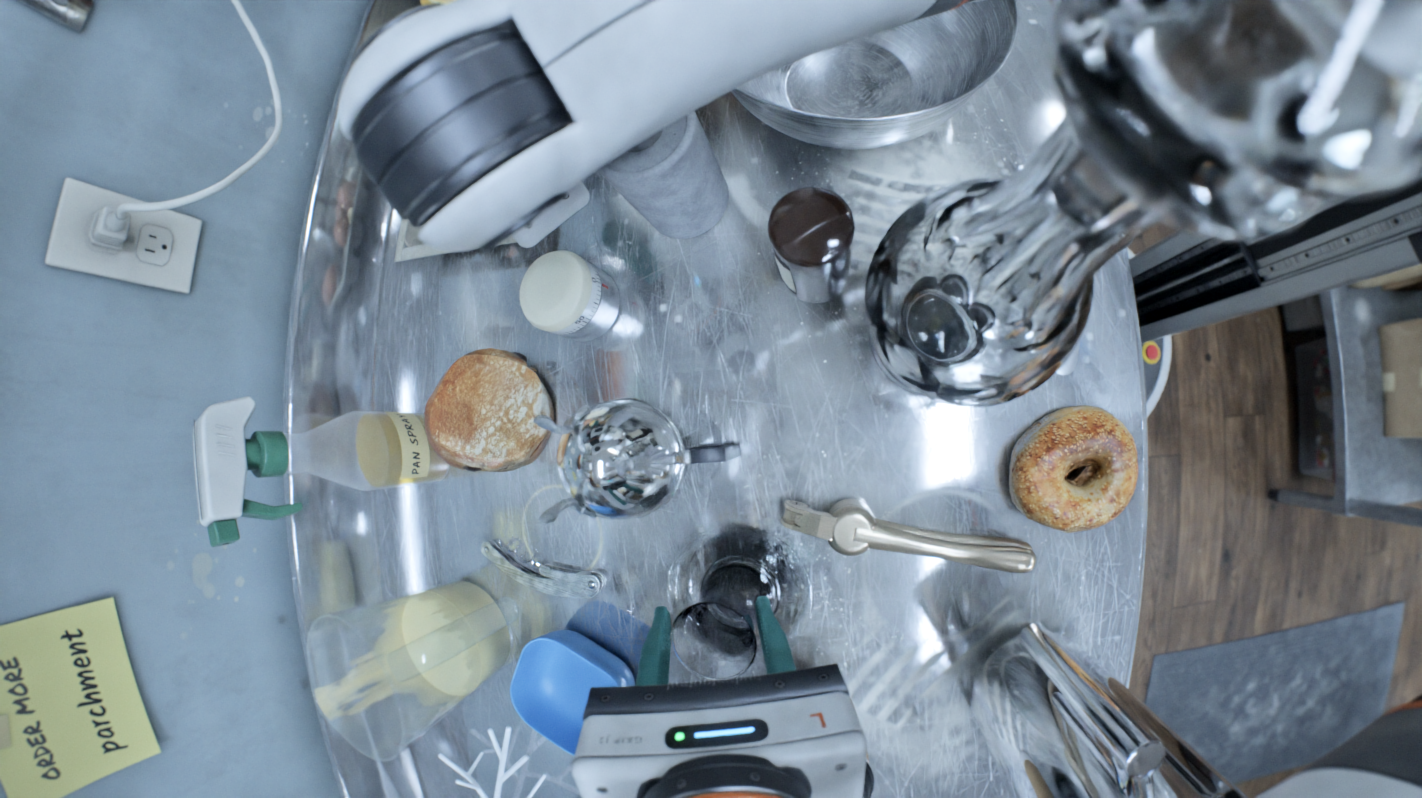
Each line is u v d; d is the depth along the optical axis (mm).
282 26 295
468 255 409
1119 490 248
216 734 227
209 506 181
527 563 374
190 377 261
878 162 332
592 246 378
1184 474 973
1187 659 914
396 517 412
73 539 159
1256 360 928
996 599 293
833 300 333
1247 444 924
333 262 376
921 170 324
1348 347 642
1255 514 901
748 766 128
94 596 166
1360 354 630
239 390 308
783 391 337
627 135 134
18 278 129
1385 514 515
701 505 344
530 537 374
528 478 378
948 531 305
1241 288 511
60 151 142
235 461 206
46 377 150
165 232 227
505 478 383
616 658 333
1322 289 318
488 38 102
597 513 258
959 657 295
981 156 314
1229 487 932
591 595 349
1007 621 290
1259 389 921
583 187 229
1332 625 776
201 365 271
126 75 173
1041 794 154
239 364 308
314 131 363
